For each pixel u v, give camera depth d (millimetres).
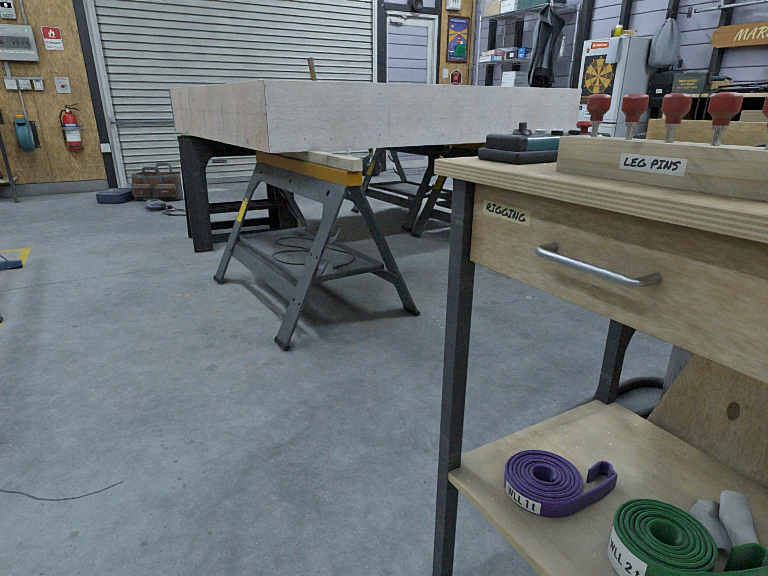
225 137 2490
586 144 552
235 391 1669
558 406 1596
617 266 524
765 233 370
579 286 572
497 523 777
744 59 4314
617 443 957
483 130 2613
